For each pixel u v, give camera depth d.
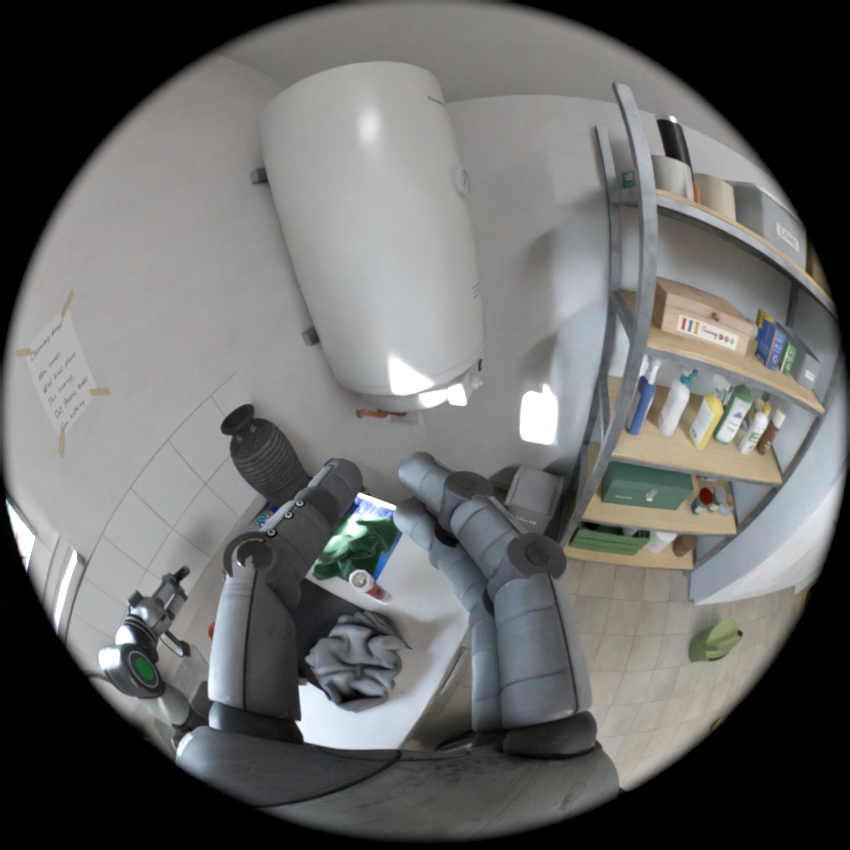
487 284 0.893
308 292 0.529
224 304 0.493
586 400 1.014
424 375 0.611
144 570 0.313
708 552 0.690
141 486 0.345
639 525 0.770
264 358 0.637
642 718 0.324
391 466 1.317
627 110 0.119
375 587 0.396
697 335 0.389
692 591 0.730
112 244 0.170
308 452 0.836
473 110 0.439
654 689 0.437
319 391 0.843
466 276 0.539
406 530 0.107
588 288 0.733
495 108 0.410
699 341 0.393
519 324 0.944
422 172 0.356
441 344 0.580
